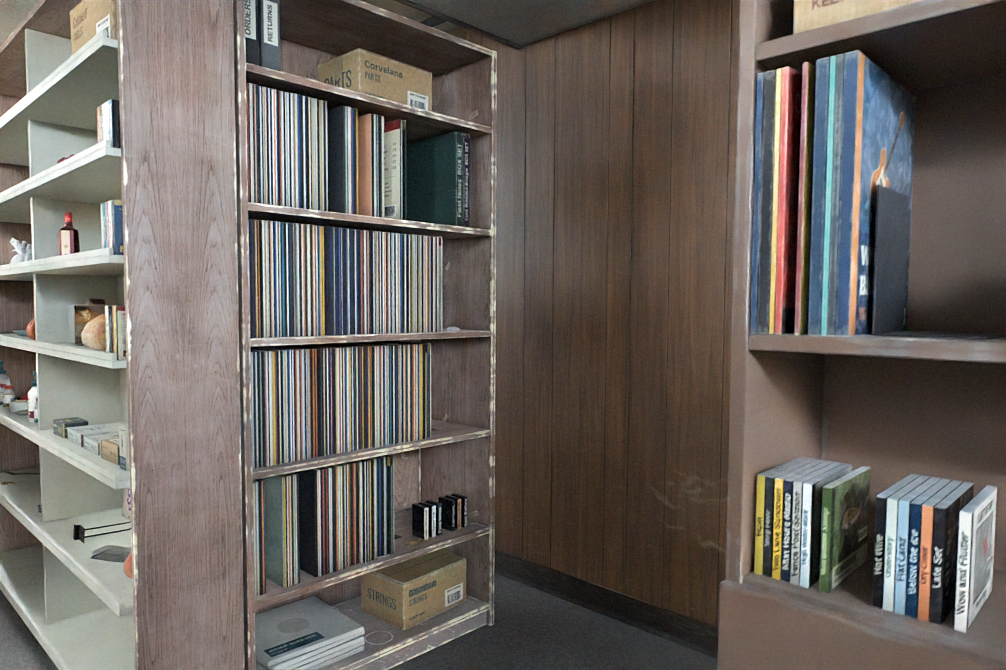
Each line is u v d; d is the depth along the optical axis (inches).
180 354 65.21
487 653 89.84
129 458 63.00
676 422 91.99
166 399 64.49
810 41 30.19
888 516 29.59
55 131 87.02
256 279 72.20
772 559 33.24
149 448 63.60
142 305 62.61
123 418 93.24
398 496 104.11
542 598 106.73
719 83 85.93
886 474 37.94
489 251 94.65
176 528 65.68
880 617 29.17
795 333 31.11
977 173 34.52
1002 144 33.77
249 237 71.51
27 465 116.16
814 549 32.40
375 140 82.08
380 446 84.17
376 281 82.94
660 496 94.14
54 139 86.99
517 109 109.58
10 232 113.01
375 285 82.82
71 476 90.04
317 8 78.18
